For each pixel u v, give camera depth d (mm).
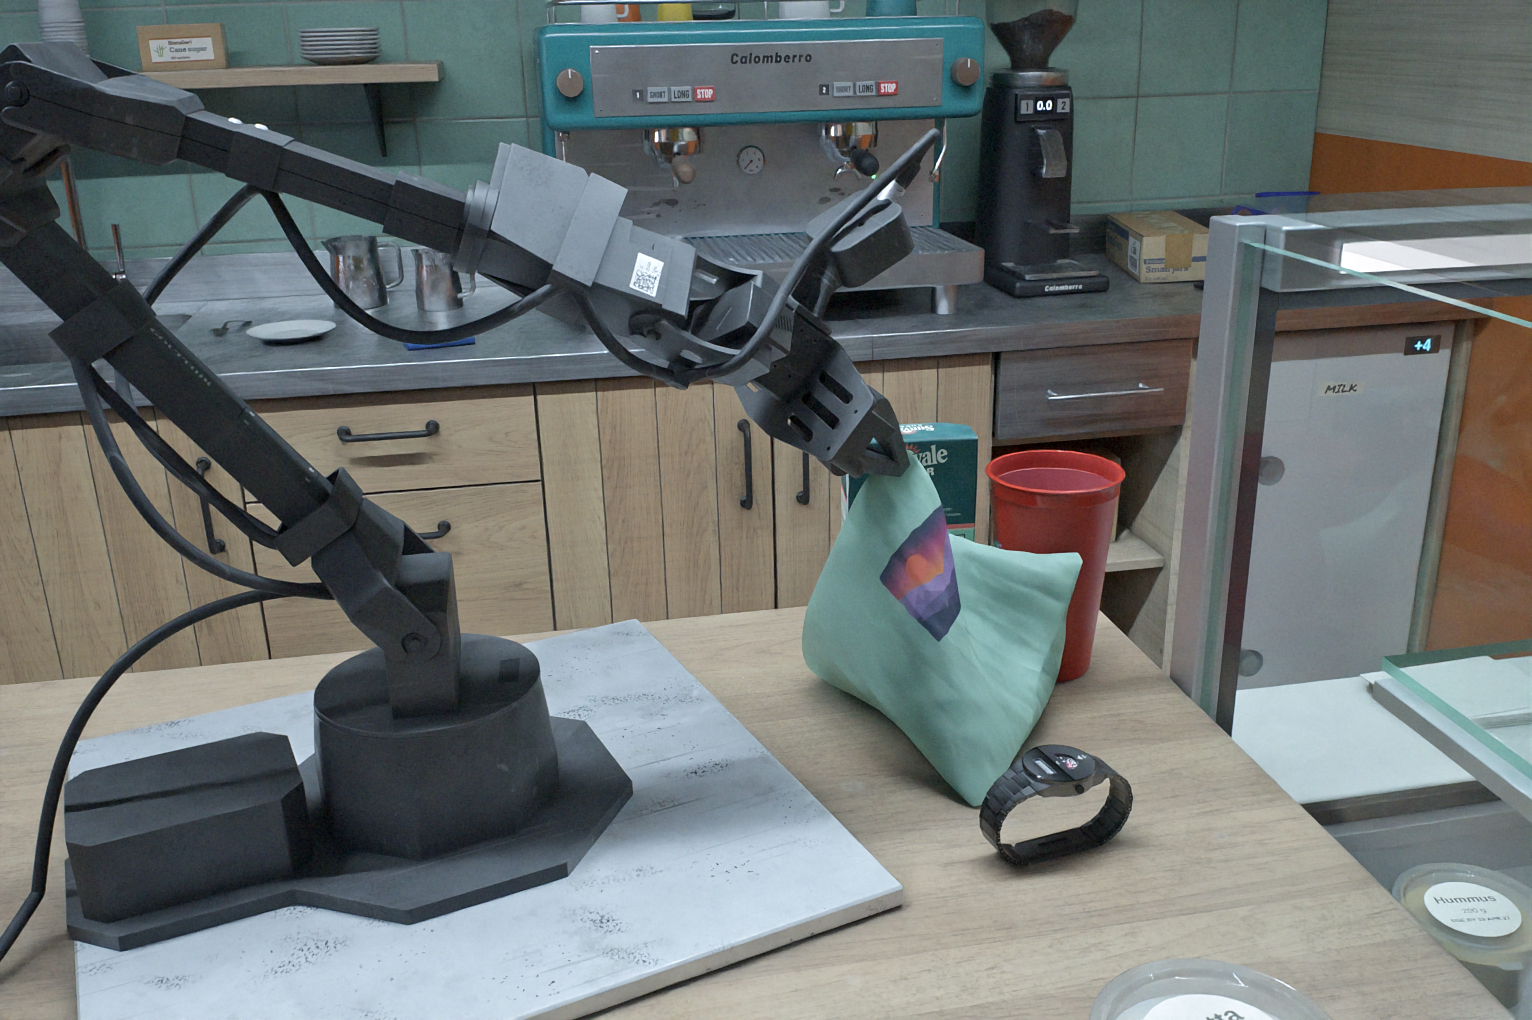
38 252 633
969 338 2153
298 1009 631
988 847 764
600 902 702
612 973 650
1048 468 973
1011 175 2442
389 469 2066
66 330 639
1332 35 2711
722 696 941
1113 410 2268
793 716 912
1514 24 2206
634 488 2151
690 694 917
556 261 667
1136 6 2640
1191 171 2773
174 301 2475
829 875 720
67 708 946
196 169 2414
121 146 607
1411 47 2473
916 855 758
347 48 2233
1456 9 2342
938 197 2429
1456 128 2374
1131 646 1004
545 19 2443
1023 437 2254
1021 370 2212
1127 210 2774
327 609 2121
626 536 2175
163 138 619
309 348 2098
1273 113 2766
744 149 2320
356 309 687
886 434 734
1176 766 843
